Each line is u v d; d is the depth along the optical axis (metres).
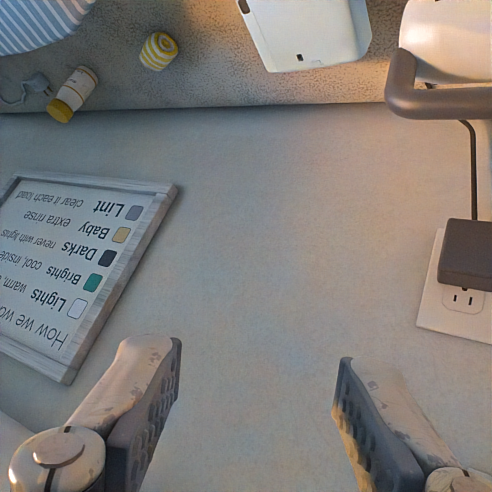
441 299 0.378
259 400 0.395
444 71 0.353
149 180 0.653
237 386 0.411
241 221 0.531
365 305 0.407
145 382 0.071
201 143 0.654
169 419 0.419
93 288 0.553
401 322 0.385
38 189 0.750
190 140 0.670
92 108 0.821
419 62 0.358
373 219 0.457
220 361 0.433
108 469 0.058
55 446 0.053
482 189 0.427
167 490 0.382
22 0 0.469
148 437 0.065
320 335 0.408
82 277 0.573
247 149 0.604
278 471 0.355
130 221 0.600
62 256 0.616
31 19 0.492
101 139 0.781
